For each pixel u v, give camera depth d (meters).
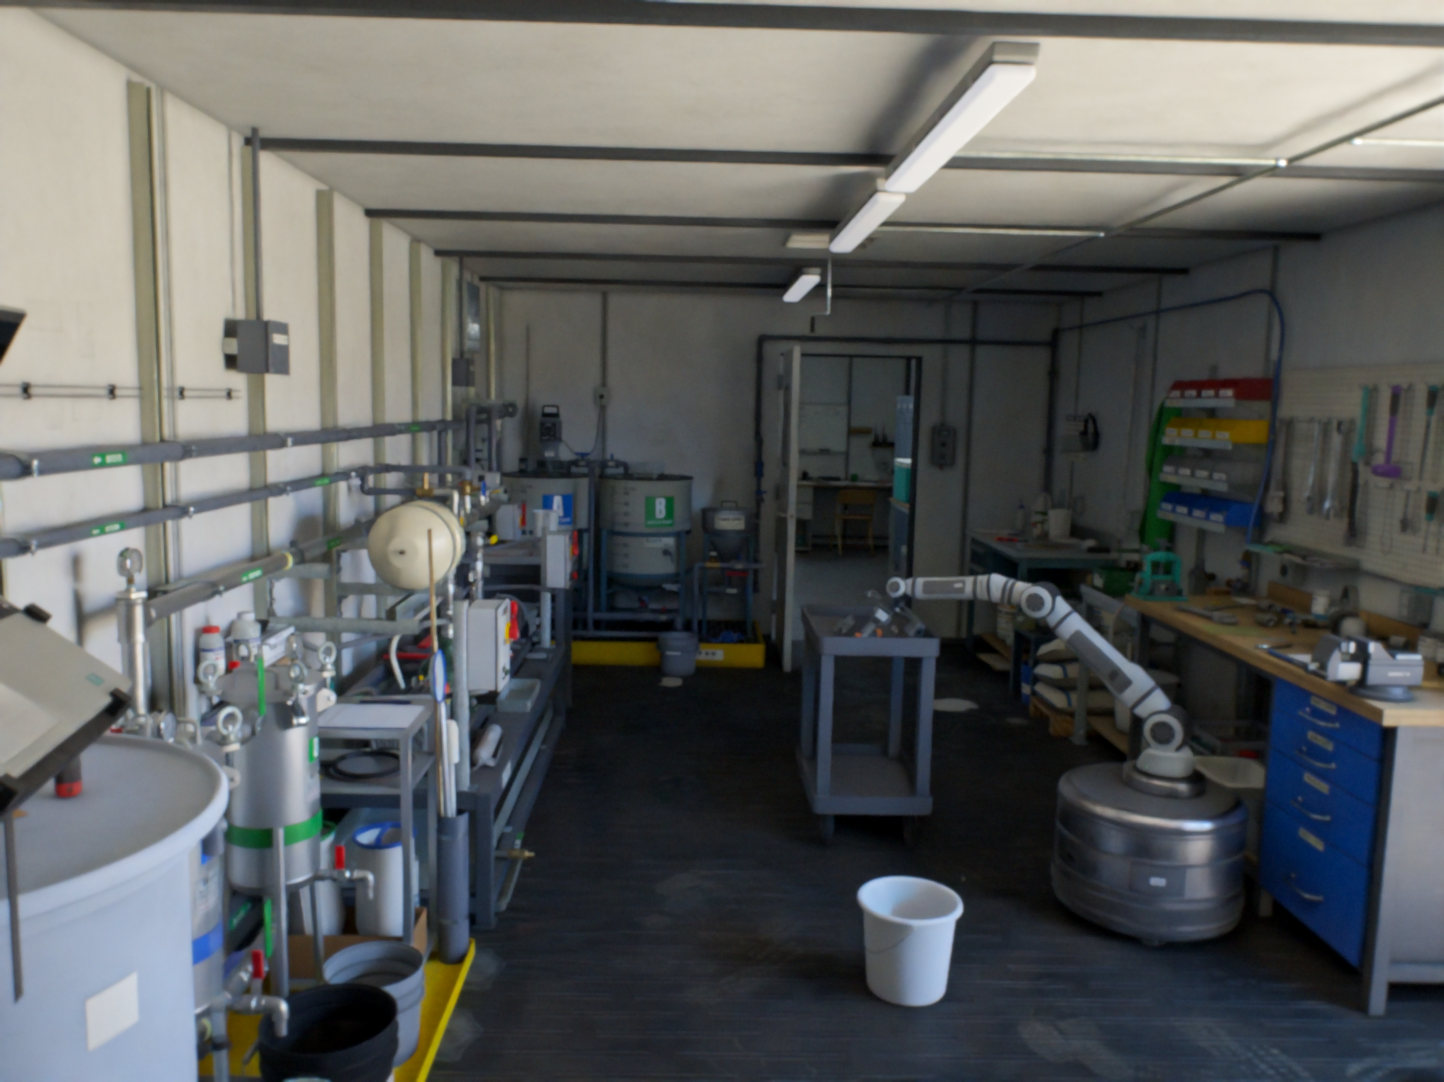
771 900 3.826
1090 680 5.822
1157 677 5.589
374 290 4.589
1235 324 5.263
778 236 4.983
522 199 4.195
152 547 2.723
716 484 7.878
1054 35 2.133
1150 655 6.151
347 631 3.426
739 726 5.871
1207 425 5.202
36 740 0.884
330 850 3.128
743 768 5.199
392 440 4.970
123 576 2.396
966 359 7.801
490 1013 3.086
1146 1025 3.099
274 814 2.694
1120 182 3.639
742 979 3.298
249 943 3.423
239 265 3.256
